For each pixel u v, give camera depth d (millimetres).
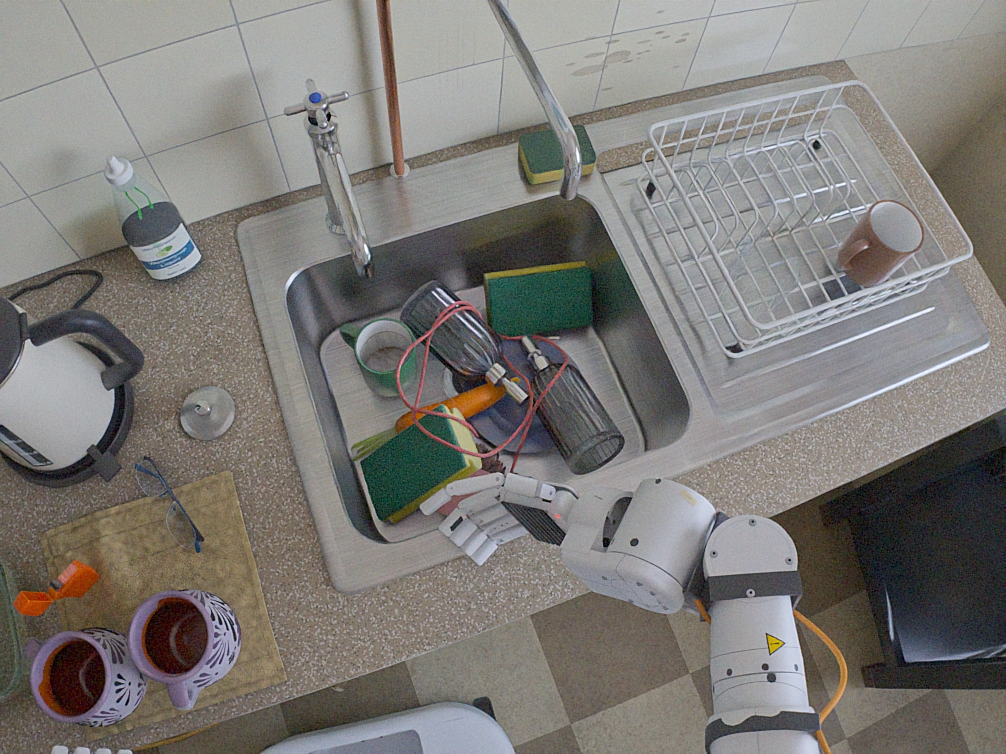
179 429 857
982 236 1663
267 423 866
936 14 1095
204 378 882
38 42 622
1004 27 1195
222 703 751
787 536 596
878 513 1622
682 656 1656
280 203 976
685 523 622
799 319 956
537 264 1149
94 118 735
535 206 1011
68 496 820
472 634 794
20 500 814
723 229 1002
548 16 852
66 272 918
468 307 1024
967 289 989
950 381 934
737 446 882
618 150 1035
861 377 926
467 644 1645
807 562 1747
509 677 1623
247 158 891
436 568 817
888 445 896
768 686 533
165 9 652
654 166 983
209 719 744
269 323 909
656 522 622
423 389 1072
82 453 799
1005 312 980
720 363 929
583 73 973
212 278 931
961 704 1630
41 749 717
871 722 1612
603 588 665
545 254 1130
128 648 669
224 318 912
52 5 595
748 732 517
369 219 970
